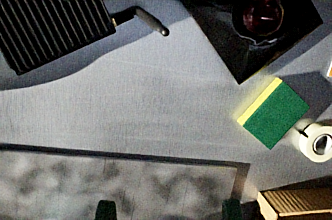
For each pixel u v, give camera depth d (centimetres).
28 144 50.0
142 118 51.7
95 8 42.5
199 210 57.0
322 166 59.6
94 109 50.1
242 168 57.0
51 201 52.3
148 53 48.9
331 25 52.1
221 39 47.5
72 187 52.1
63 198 52.4
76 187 52.2
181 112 52.4
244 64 48.6
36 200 51.8
